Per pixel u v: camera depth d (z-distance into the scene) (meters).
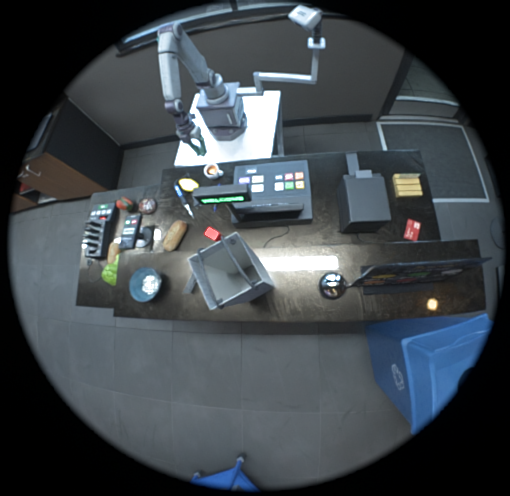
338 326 1.622
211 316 0.688
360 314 0.625
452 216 1.662
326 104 1.798
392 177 0.903
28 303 2.107
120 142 2.205
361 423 1.433
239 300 0.457
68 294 2.035
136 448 1.599
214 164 0.980
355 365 1.540
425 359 0.795
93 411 1.727
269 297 0.675
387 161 0.923
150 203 1.176
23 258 2.265
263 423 1.536
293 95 1.716
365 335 1.577
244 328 1.721
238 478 1.267
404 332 1.112
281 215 0.860
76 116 1.635
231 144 1.177
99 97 1.595
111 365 1.805
